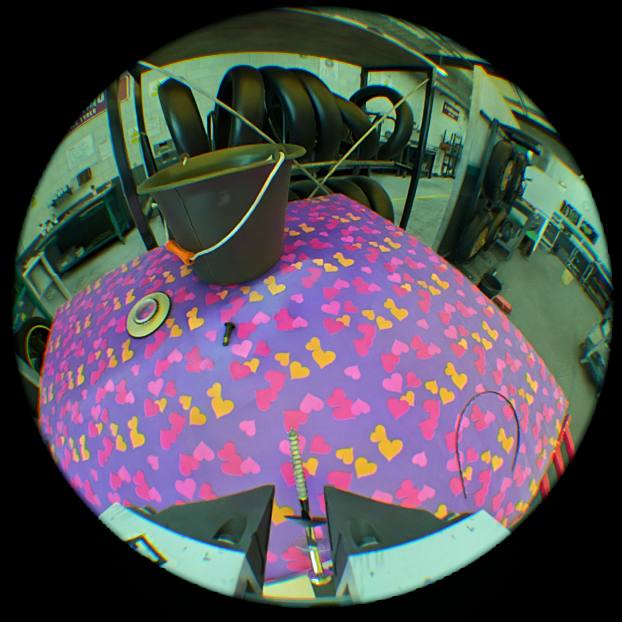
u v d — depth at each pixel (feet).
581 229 5.900
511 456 0.572
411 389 0.920
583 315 4.894
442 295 1.344
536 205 6.731
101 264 6.301
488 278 4.899
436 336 1.120
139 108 1.404
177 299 1.267
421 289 1.374
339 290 1.341
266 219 1.093
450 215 4.714
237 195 0.860
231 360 1.009
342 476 0.669
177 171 1.124
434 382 0.935
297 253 1.586
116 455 0.557
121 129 0.849
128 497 0.422
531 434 0.611
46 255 4.619
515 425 0.688
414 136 13.563
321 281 1.390
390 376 0.970
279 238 1.341
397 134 2.815
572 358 3.412
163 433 0.715
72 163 3.333
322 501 0.594
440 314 1.230
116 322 1.110
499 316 1.226
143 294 1.295
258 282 1.375
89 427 0.592
